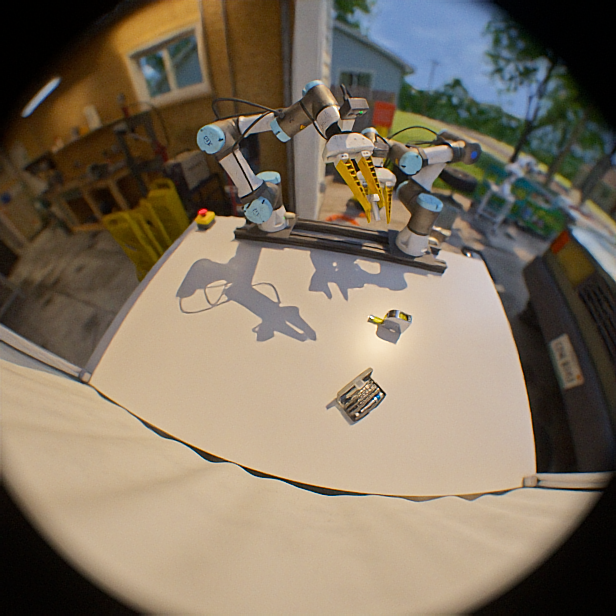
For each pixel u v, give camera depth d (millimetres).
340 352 526
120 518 78
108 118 1337
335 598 66
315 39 728
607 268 481
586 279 616
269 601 57
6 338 213
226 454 374
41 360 304
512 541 96
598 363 482
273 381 480
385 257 723
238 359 512
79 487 89
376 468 358
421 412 426
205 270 704
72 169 1838
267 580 76
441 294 643
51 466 83
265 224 738
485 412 405
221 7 682
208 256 749
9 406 99
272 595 63
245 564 88
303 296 634
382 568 102
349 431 410
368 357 517
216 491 212
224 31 856
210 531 124
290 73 964
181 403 435
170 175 1566
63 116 1246
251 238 790
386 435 400
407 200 634
